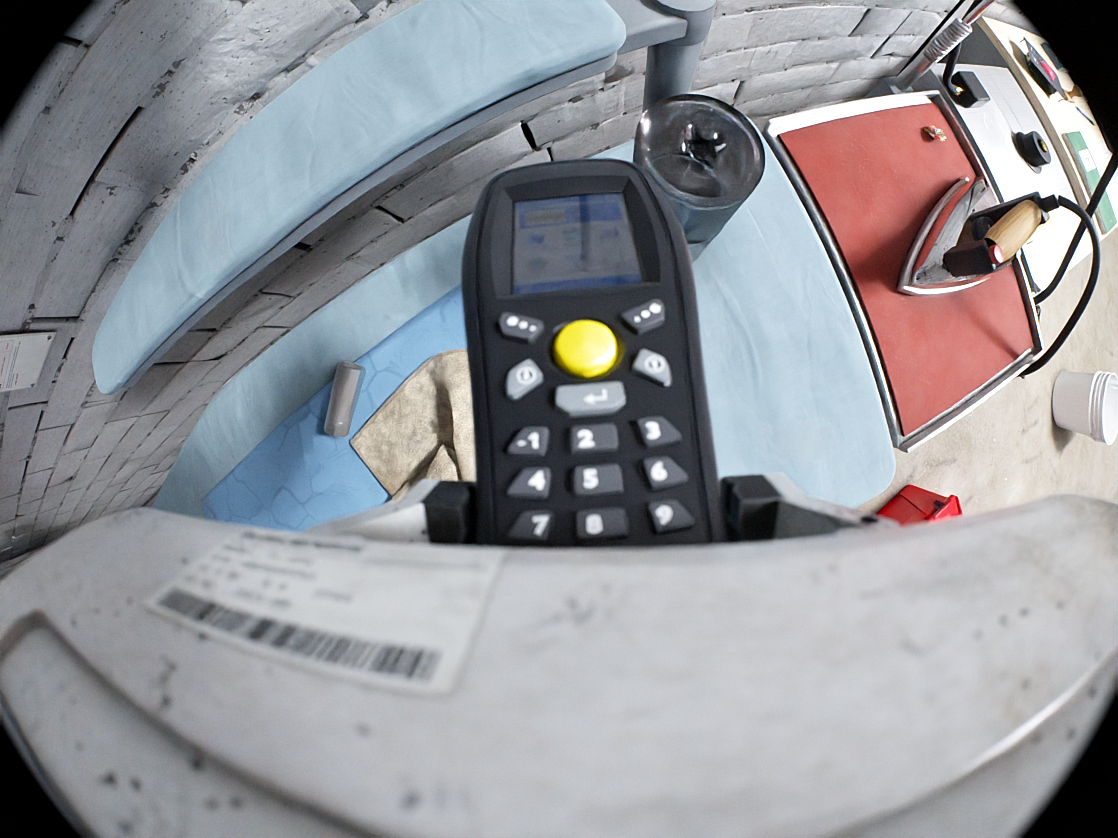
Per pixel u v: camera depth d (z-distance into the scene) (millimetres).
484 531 85
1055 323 966
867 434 360
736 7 357
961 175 306
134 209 273
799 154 345
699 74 529
